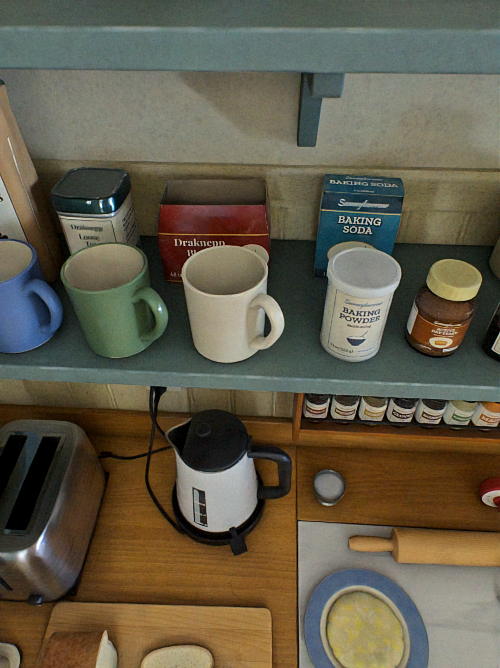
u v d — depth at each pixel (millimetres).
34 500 788
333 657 730
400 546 810
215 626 753
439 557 806
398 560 814
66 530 751
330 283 460
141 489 945
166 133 579
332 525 890
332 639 738
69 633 653
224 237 548
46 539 699
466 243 657
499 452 981
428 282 466
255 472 855
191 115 562
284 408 953
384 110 544
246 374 490
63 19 289
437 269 463
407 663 719
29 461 777
